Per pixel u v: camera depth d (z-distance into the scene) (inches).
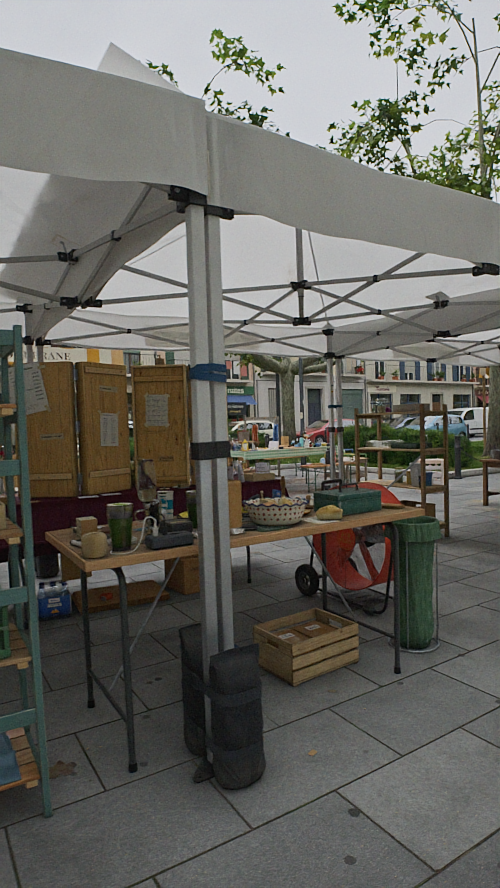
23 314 167.10
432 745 73.54
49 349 260.84
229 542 71.64
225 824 59.94
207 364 66.87
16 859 55.03
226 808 62.59
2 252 130.52
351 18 458.01
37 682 60.61
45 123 55.73
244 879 52.13
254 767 66.09
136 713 84.88
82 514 125.61
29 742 68.87
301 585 142.62
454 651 103.80
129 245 90.37
